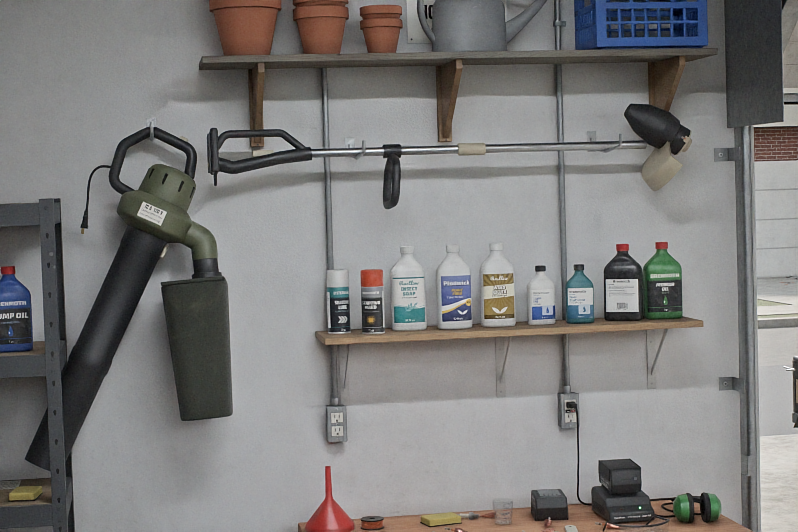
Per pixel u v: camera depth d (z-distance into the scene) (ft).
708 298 15.445
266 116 14.624
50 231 12.990
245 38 13.837
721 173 15.409
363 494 14.944
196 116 14.513
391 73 14.806
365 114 14.781
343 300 14.428
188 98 14.493
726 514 15.581
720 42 15.347
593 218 15.207
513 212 15.069
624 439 15.364
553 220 15.140
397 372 14.947
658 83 15.035
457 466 15.089
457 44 14.157
